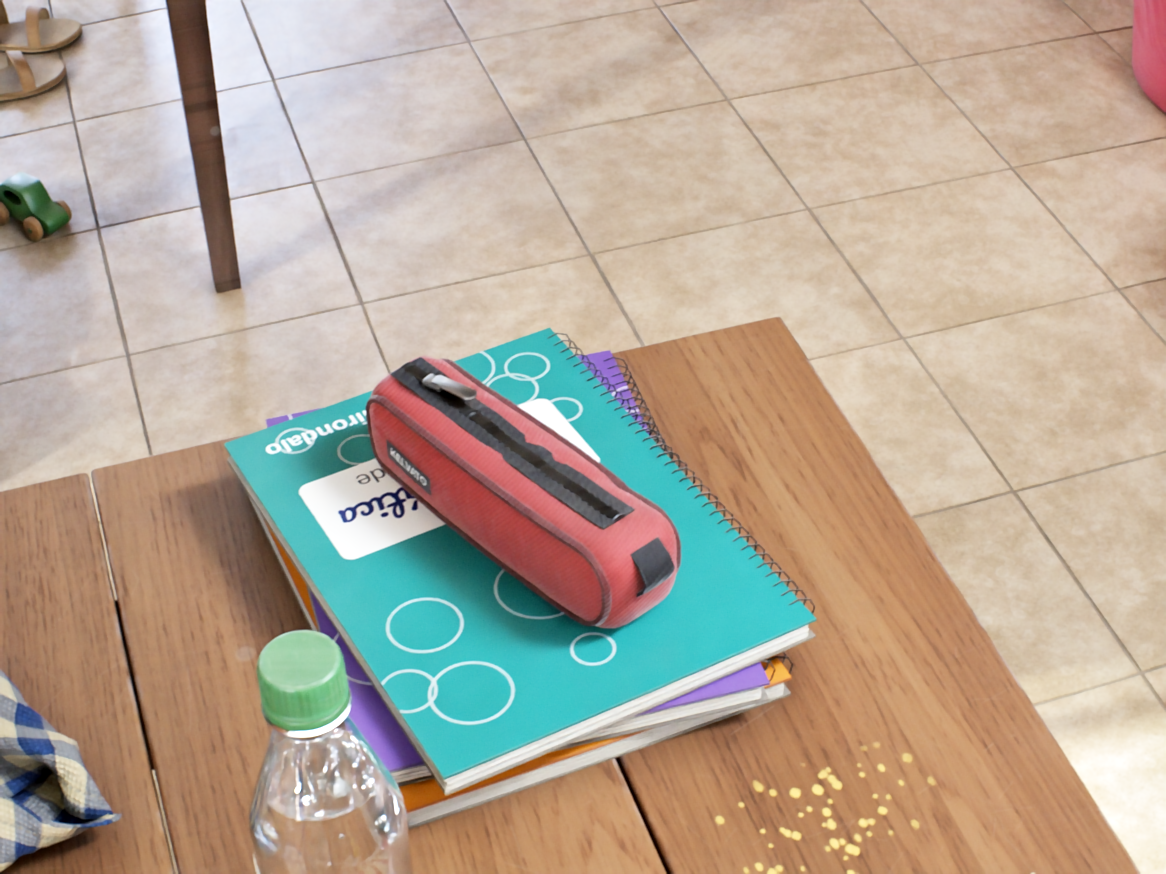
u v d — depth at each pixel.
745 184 2.855
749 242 2.749
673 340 1.286
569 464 1.050
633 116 3.002
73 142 3.017
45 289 2.730
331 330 2.634
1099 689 2.114
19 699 1.029
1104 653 2.154
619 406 1.173
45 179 2.942
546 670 1.019
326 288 2.705
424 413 1.085
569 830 0.994
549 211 2.822
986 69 3.079
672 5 3.259
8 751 0.993
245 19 3.281
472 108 3.037
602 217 2.805
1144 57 2.969
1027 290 2.648
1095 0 3.240
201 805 1.013
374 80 3.111
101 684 1.078
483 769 0.980
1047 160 2.884
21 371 2.595
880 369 2.533
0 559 1.155
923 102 3.009
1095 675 2.130
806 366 1.262
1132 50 3.045
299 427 1.169
